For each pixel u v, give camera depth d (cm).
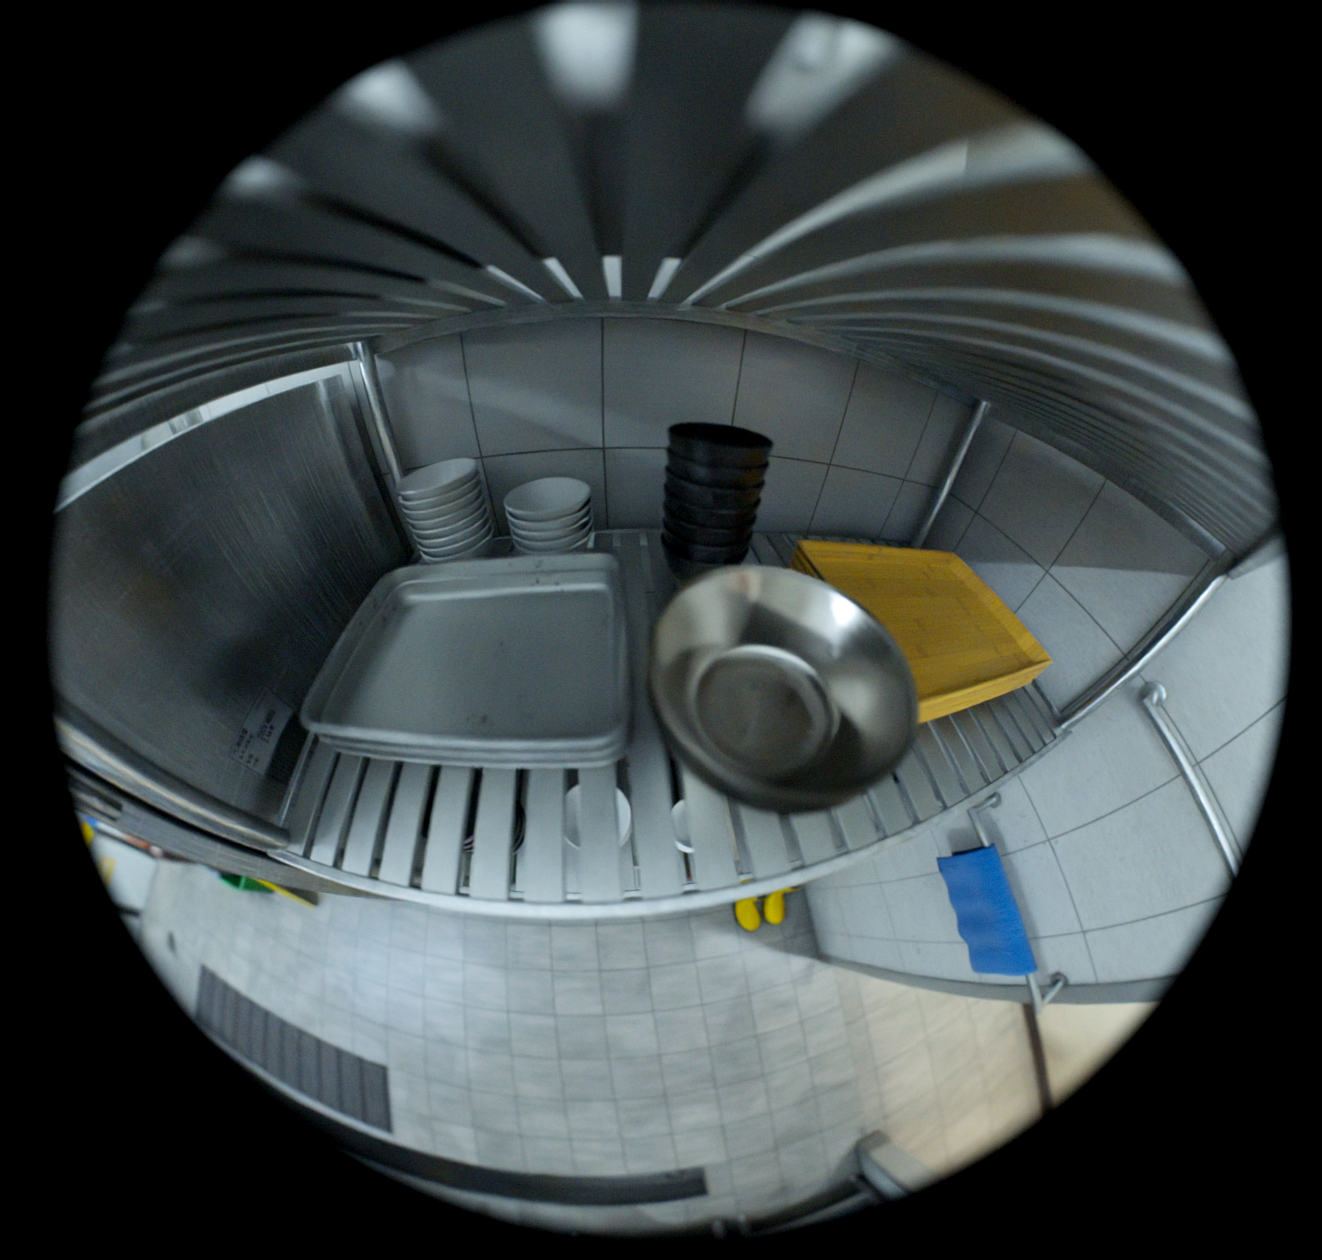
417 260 8.7
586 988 79.8
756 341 35.8
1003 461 39.9
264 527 19.0
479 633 30.5
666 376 38.8
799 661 30.7
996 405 34.0
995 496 43.4
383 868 16.5
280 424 18.2
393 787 38.6
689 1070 55.9
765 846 22.0
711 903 18.8
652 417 43.0
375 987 55.9
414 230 6.5
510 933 91.6
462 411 37.0
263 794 16.0
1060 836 26.1
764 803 16.1
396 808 20.4
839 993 75.9
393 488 42.2
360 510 35.2
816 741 25.4
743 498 31.7
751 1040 64.9
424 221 5.4
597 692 27.0
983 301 7.4
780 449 48.4
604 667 28.9
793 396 42.0
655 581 44.9
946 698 24.2
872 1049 52.9
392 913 83.2
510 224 8.6
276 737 19.5
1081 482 25.7
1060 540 31.5
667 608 24.6
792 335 33.5
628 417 42.5
